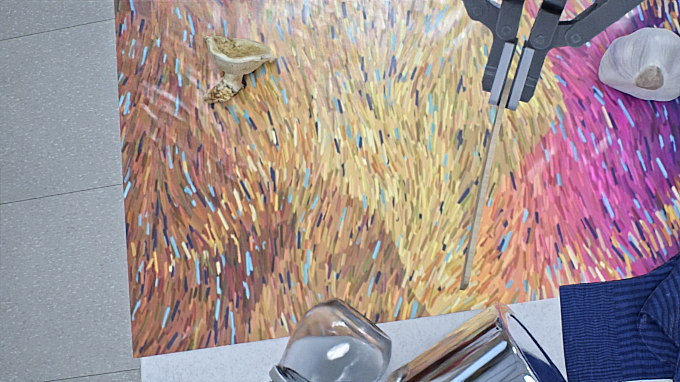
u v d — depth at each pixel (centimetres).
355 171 79.5
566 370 72.4
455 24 82.0
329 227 78.4
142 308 78.6
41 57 172.4
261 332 76.7
